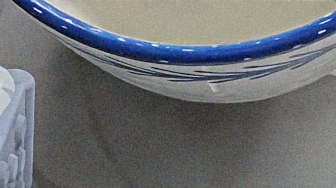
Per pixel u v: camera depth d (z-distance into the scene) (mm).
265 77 149
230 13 235
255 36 231
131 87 243
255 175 236
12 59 248
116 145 241
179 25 233
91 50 141
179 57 133
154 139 241
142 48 134
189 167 238
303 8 230
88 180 241
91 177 241
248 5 235
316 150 235
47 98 245
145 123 241
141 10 232
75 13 195
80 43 138
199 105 241
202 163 238
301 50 135
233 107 239
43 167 243
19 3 138
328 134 236
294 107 238
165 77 147
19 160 96
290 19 230
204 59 133
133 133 241
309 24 132
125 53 135
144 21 230
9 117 92
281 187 235
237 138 238
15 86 97
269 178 236
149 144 241
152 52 134
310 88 238
